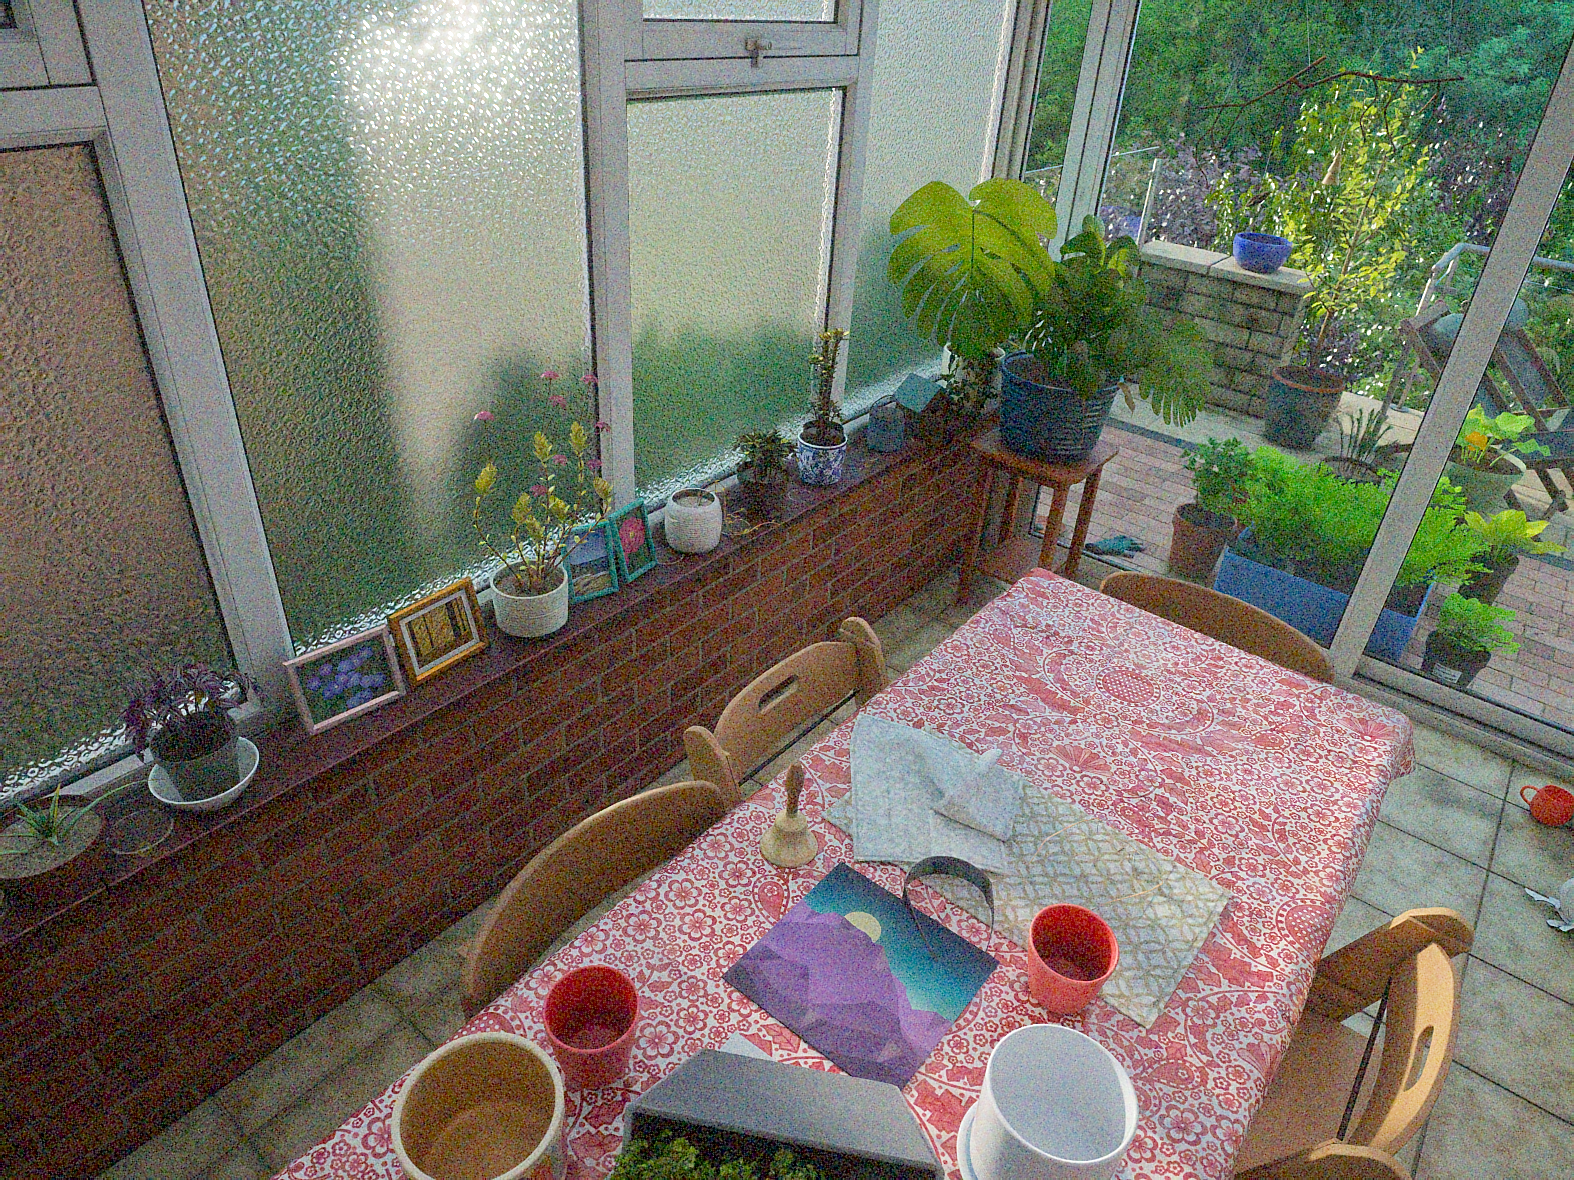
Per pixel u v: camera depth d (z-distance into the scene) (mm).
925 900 1331
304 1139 1731
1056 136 33971
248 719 1726
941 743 1597
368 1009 1961
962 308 2669
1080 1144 1041
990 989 1216
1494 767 2779
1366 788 1555
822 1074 1033
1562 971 2177
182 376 1428
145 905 1544
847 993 1198
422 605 1862
